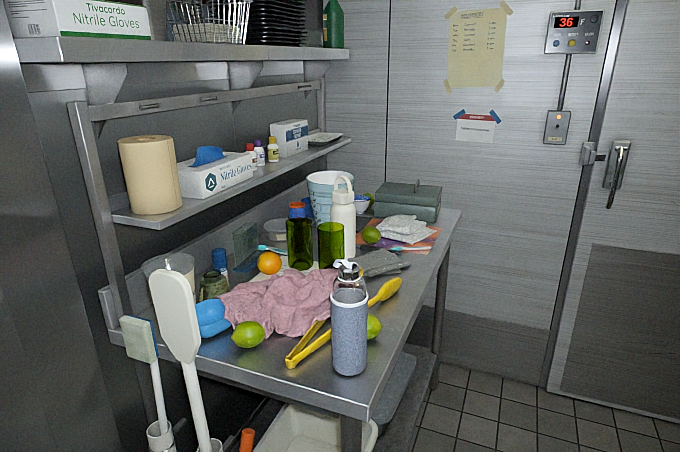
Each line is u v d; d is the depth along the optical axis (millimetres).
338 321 792
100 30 800
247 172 1162
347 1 1800
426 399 2001
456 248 1993
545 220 1800
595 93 1579
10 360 824
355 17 1810
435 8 1683
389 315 1032
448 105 1790
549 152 1705
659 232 1615
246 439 908
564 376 1958
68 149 915
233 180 1105
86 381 986
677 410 1816
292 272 1182
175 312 751
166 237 1211
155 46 904
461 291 2059
